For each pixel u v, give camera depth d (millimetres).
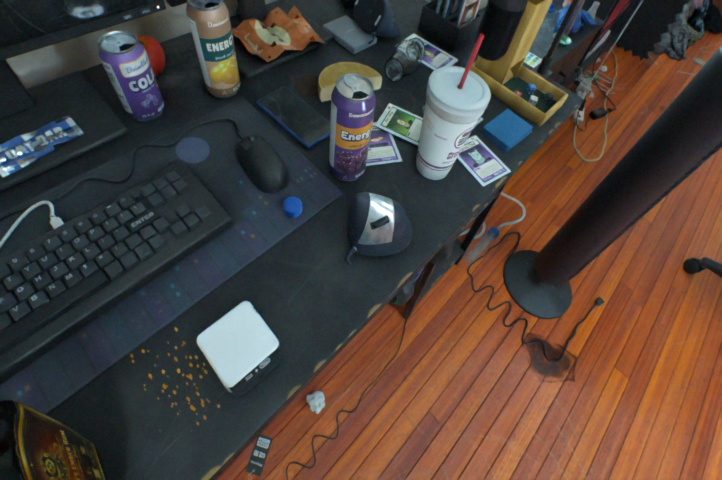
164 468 388
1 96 575
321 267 535
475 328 1328
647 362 1337
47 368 422
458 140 573
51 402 405
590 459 1141
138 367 436
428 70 833
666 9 2264
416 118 733
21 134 584
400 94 774
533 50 1431
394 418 1137
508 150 721
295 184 608
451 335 1302
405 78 806
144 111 624
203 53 626
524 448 1136
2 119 596
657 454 1172
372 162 656
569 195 1745
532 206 1678
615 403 1243
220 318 452
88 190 554
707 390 1307
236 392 417
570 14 754
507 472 1095
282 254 539
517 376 1253
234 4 873
